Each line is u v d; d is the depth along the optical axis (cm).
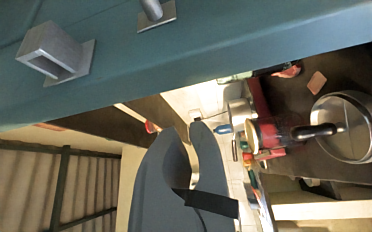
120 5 12.4
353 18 7.2
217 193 8.1
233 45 8.1
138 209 8.7
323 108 26.1
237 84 77.6
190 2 9.9
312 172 35.6
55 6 16.5
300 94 34.4
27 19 18.6
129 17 11.4
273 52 8.9
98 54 10.8
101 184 200.8
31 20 18.9
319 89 27.8
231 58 9.0
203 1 9.6
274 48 8.6
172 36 9.2
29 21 18.7
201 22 8.9
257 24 7.7
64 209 151.0
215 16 8.8
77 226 157.1
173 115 97.9
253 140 38.3
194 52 8.4
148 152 12.4
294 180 120.0
